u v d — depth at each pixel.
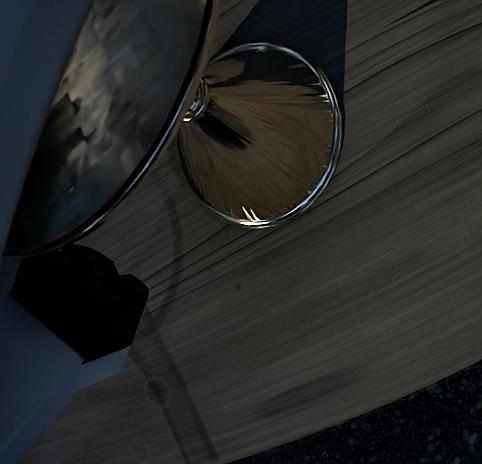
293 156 0.135
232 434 0.166
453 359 0.141
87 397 0.186
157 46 0.050
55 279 0.067
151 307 0.173
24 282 0.069
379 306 0.148
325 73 0.150
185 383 0.170
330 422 0.155
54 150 0.056
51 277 0.067
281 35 0.154
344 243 0.150
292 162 0.136
